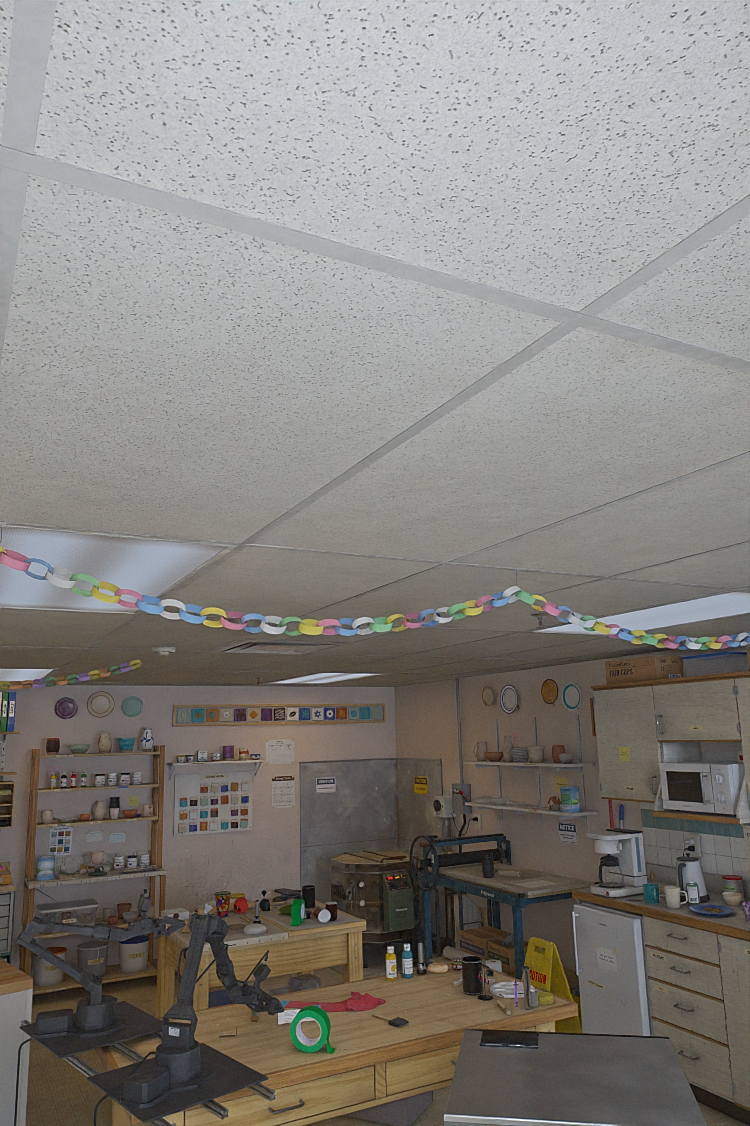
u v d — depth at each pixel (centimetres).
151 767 680.7
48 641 376.6
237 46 56.1
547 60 57.9
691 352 103.3
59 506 163.7
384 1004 297.7
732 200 74.0
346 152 66.6
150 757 681.8
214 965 412.0
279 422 123.0
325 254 80.2
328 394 113.4
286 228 76.0
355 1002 297.4
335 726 767.4
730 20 55.0
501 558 223.9
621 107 62.5
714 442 136.9
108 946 617.2
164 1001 457.7
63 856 636.3
